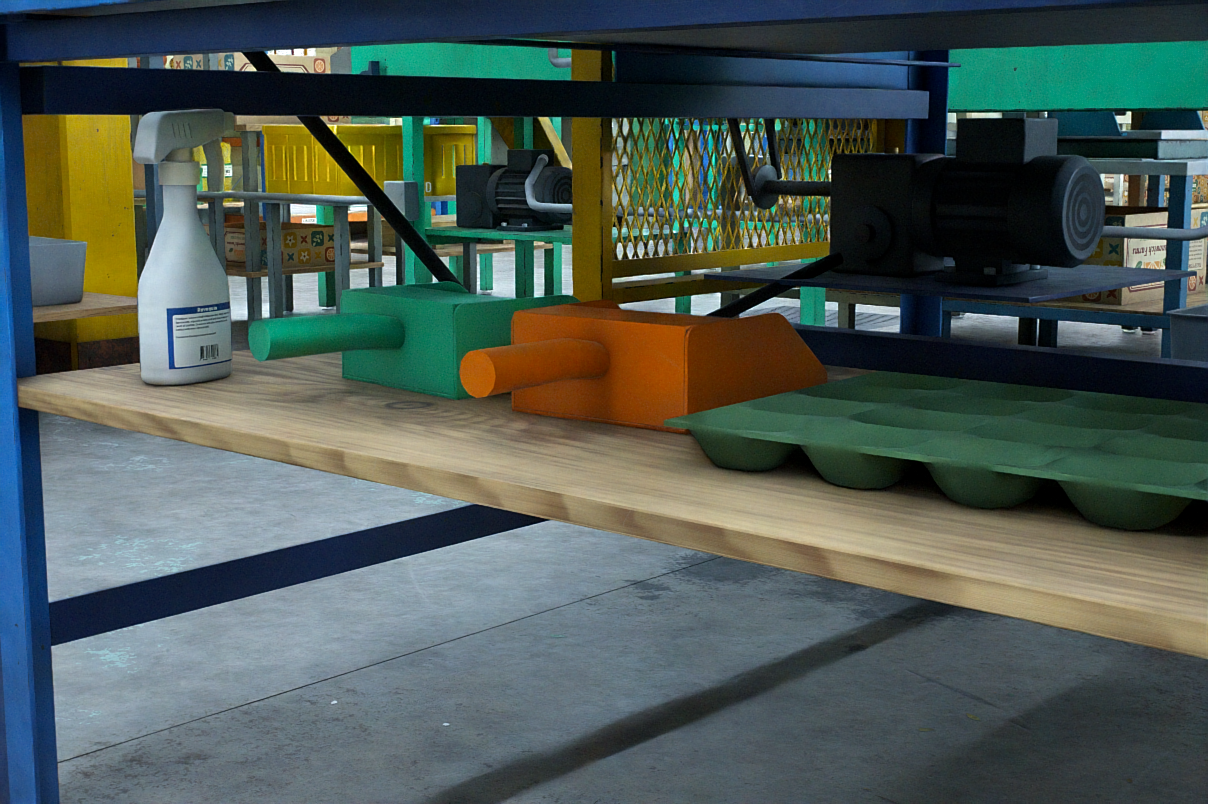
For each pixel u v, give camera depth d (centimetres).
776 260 230.3
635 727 171.3
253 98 151.8
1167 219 360.9
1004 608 78.1
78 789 155.4
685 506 93.1
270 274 474.9
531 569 232.5
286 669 189.7
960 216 196.7
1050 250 190.3
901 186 203.2
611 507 94.1
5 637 142.1
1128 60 302.4
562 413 121.3
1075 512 91.6
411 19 101.8
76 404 131.0
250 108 151.7
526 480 100.0
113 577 228.6
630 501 94.4
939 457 91.6
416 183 432.2
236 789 155.4
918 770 159.8
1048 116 436.4
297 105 155.6
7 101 137.8
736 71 210.3
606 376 118.4
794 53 208.8
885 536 86.2
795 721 173.0
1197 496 82.8
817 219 344.2
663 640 200.3
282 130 462.8
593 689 182.9
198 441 120.5
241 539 249.6
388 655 194.7
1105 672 188.4
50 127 390.1
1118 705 177.6
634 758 162.9
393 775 158.7
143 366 136.8
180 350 136.0
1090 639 200.5
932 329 247.1
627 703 178.4
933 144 243.4
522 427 117.6
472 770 159.9
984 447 96.7
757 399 111.2
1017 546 84.2
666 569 232.4
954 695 180.8
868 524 88.8
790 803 152.0
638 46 183.0
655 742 167.1
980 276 195.0
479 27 98.0
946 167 200.3
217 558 238.6
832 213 210.3
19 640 140.6
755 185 219.7
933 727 171.2
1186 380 126.7
